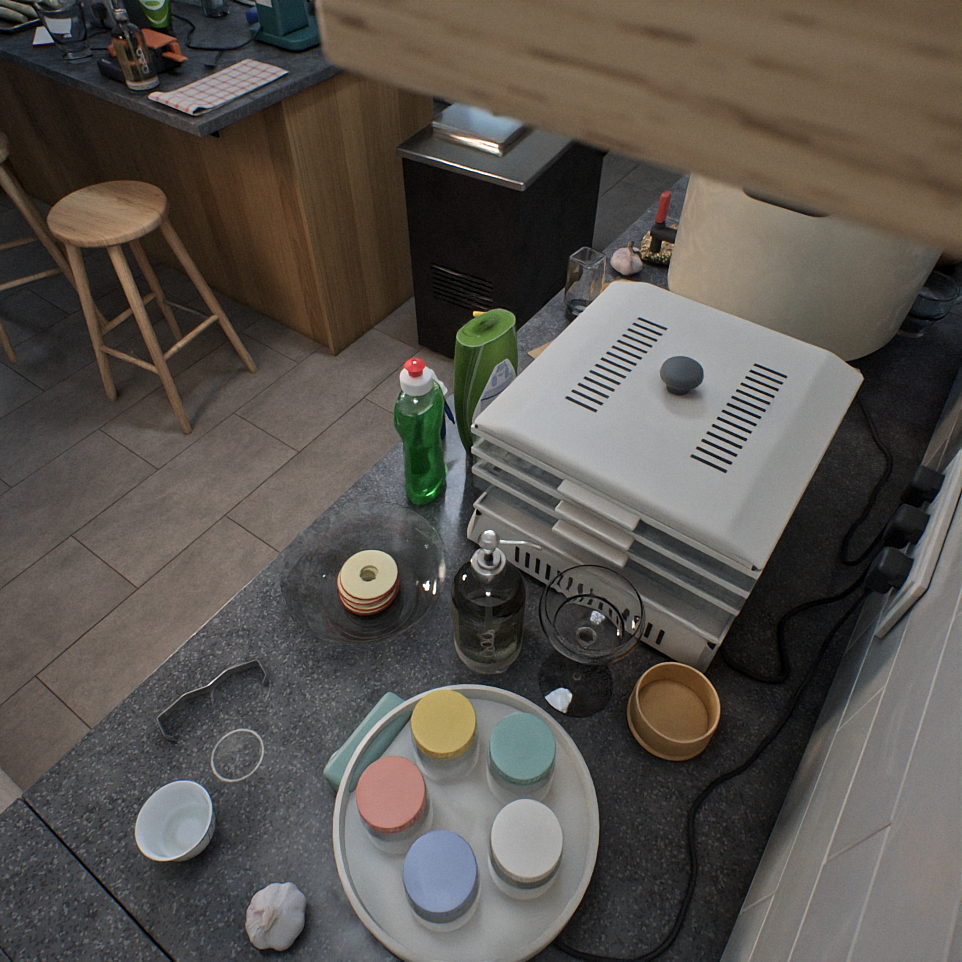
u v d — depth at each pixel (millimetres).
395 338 2563
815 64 71
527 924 585
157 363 2078
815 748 673
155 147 2358
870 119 71
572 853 620
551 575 803
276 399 2352
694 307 802
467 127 1981
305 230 2124
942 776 355
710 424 682
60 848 657
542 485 699
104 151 2573
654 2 76
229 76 1815
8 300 2705
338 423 2280
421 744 603
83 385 2395
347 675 768
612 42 82
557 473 671
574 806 645
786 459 659
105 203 1927
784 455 661
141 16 2017
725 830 669
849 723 596
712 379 723
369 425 2275
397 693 755
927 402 1048
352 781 650
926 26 64
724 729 731
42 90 2558
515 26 87
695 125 82
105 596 1863
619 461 650
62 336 2565
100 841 661
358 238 2317
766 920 527
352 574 802
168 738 718
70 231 1830
